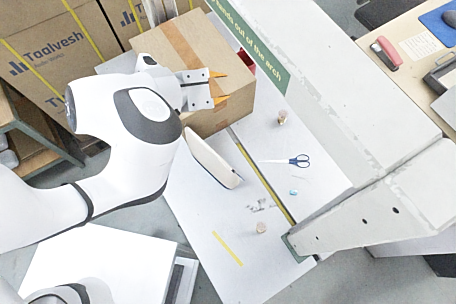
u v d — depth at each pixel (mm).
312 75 344
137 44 929
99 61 1310
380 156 306
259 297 843
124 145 389
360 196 363
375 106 328
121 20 1201
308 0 387
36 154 1606
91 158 1825
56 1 1006
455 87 935
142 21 1260
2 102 1257
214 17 1227
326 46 359
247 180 969
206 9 1396
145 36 940
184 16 968
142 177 425
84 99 388
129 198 446
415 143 311
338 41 361
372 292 1529
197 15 969
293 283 1550
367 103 329
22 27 1015
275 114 1056
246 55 1071
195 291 1544
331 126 338
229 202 944
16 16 978
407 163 307
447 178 296
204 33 940
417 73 1111
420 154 311
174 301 1362
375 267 1572
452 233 960
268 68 403
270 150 1006
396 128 317
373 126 319
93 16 1121
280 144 1013
